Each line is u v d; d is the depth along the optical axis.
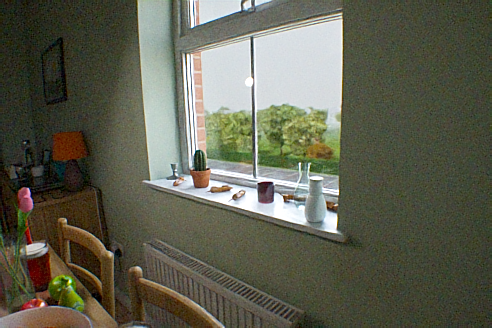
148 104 1.290
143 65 1.248
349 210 0.705
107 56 1.448
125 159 1.483
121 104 1.417
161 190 1.289
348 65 0.646
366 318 0.716
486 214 0.507
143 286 0.706
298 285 0.851
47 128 2.520
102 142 1.656
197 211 1.131
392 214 0.635
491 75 0.465
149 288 0.697
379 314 0.690
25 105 2.873
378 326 0.695
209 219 1.088
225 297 0.933
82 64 1.702
